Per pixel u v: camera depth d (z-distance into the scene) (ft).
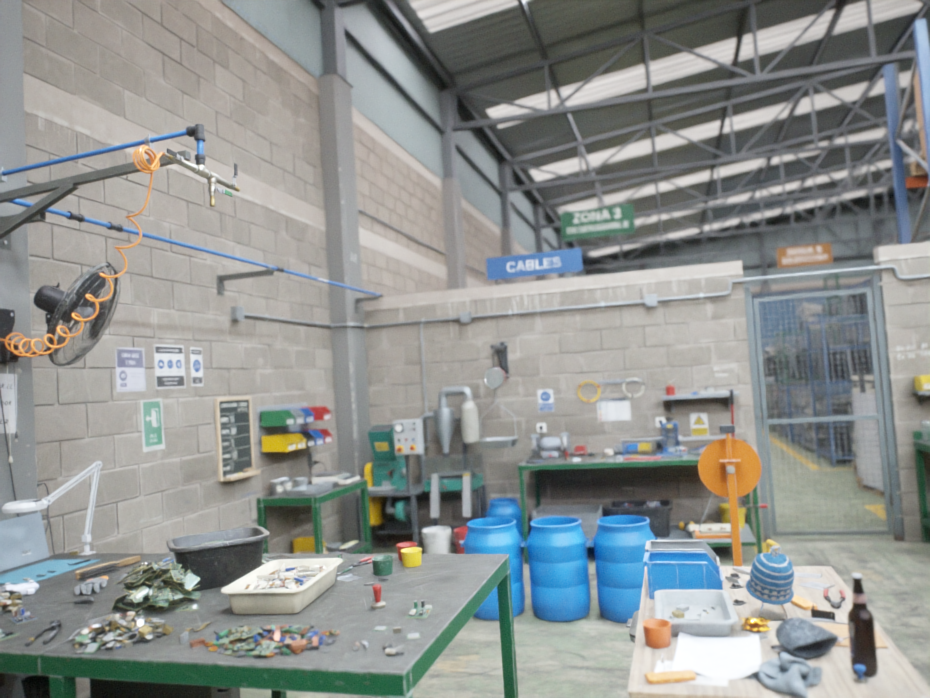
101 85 14.527
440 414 22.900
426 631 6.886
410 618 7.306
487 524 17.050
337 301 23.662
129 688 9.486
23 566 10.890
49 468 12.626
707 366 21.719
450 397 23.843
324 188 23.908
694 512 21.687
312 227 22.974
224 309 18.051
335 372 23.608
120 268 14.673
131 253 15.010
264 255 20.077
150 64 16.026
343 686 6.067
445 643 6.971
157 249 15.824
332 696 12.411
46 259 12.917
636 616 10.605
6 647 7.152
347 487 19.963
